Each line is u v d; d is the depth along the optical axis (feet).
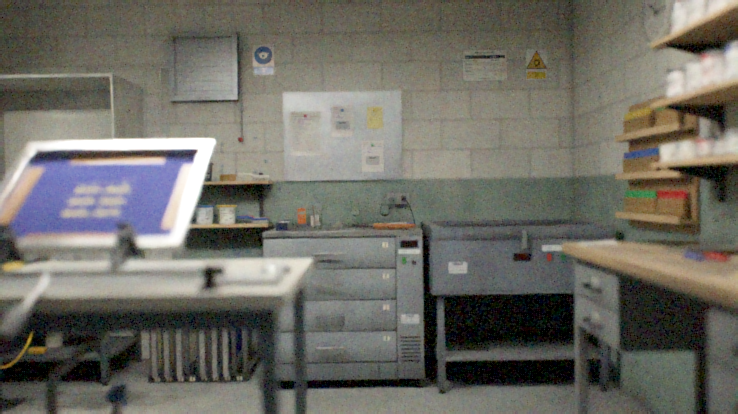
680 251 7.396
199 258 14.769
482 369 13.524
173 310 5.363
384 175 14.684
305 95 14.653
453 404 11.338
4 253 5.629
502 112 14.706
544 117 14.707
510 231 11.769
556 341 13.070
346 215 14.750
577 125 14.445
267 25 14.674
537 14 14.666
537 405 11.222
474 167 14.729
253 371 13.624
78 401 11.804
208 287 5.343
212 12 14.669
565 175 14.731
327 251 12.189
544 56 14.672
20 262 7.487
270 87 14.699
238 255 14.765
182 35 14.519
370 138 14.669
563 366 13.663
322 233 12.183
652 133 9.954
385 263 12.192
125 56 14.688
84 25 14.676
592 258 7.651
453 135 14.716
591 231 11.769
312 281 12.199
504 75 14.680
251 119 14.712
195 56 14.606
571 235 11.770
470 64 14.676
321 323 12.213
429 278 12.330
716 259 6.478
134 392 12.270
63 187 6.592
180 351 12.768
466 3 14.663
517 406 11.185
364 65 14.689
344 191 14.740
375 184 14.737
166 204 6.363
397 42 14.679
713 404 5.211
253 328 5.366
